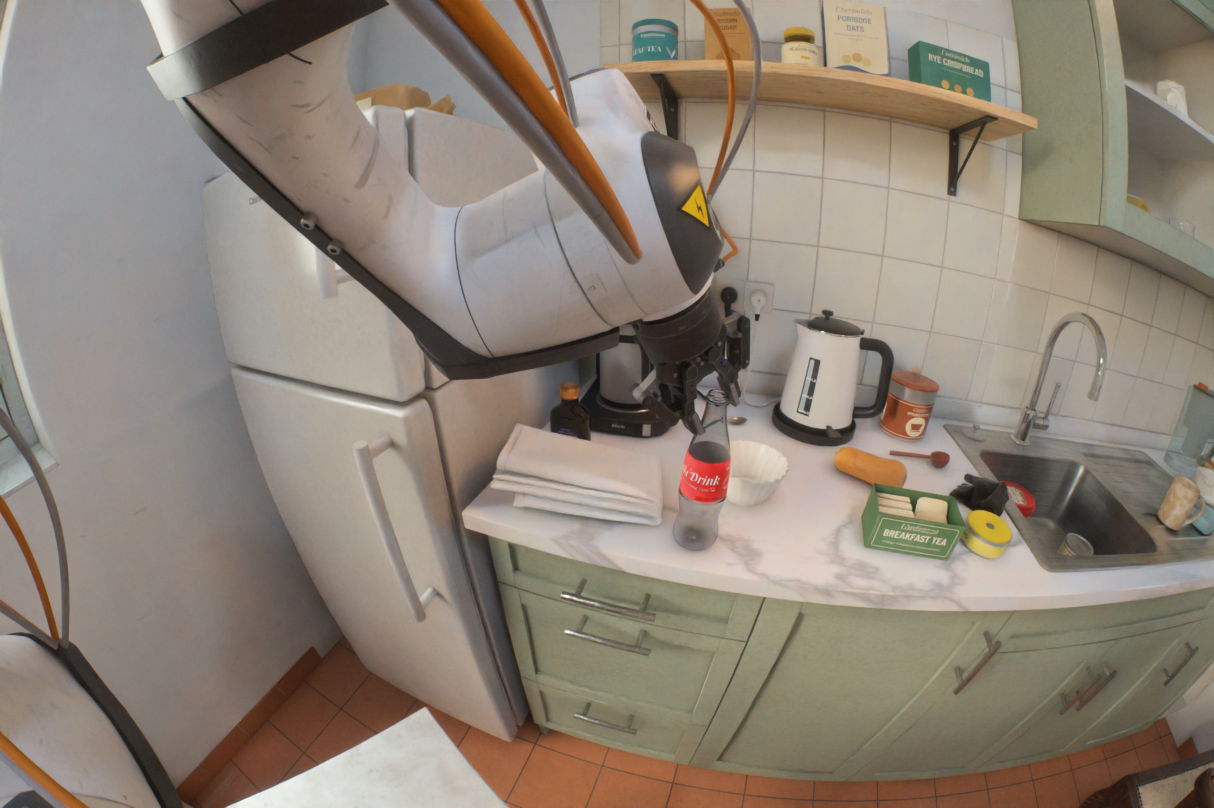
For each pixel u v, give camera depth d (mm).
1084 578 323
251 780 594
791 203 810
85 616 366
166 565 606
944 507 471
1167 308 467
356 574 737
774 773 702
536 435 625
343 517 659
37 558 285
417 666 840
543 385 884
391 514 592
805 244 834
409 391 497
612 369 785
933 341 800
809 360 730
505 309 199
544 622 681
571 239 178
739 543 517
